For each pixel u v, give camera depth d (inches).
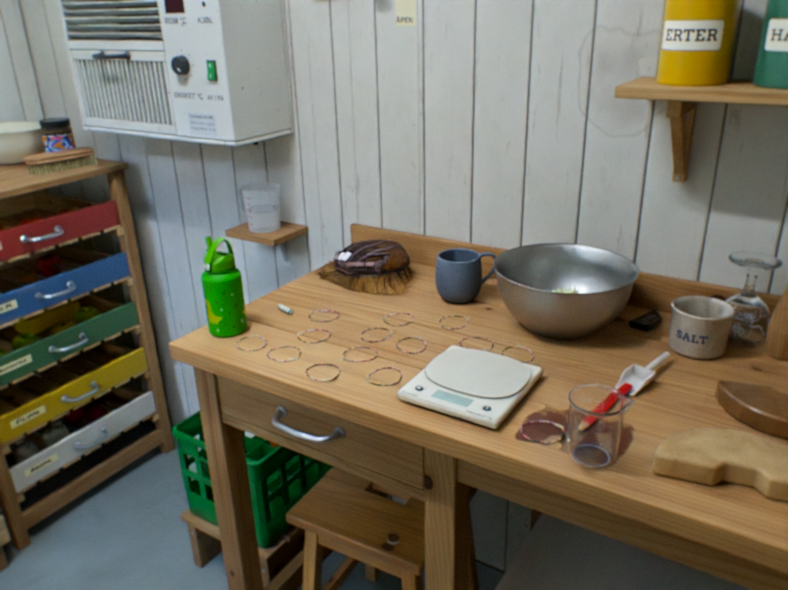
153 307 90.10
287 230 68.72
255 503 64.25
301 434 44.24
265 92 62.30
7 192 67.59
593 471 34.81
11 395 82.44
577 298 44.67
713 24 40.07
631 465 35.18
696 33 40.44
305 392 43.15
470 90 55.52
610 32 48.32
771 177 46.04
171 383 94.08
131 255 82.08
